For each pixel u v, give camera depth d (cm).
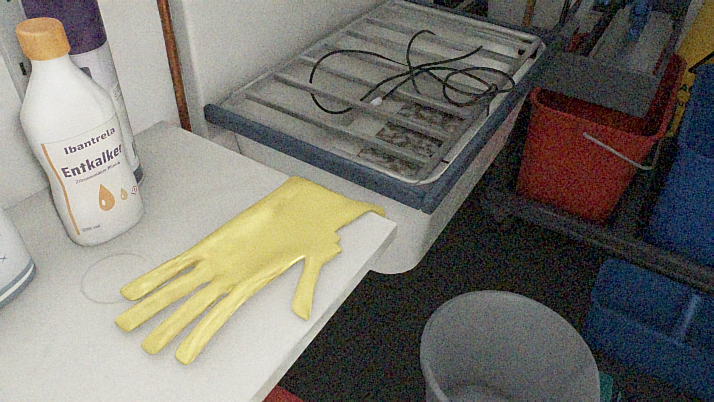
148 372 39.9
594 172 112.3
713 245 107.9
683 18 121.4
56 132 41.1
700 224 106.7
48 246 49.0
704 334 108.8
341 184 64.7
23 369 39.7
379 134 95.9
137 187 50.3
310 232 51.5
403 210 62.7
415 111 102.4
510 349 94.9
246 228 50.7
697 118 135.8
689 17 142.0
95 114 42.8
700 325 108.3
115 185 47.3
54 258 47.9
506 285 121.9
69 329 42.4
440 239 132.1
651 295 110.7
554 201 122.2
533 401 94.5
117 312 43.9
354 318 113.1
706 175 100.2
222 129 73.5
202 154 60.5
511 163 133.1
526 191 124.9
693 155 99.0
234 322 43.7
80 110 41.7
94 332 42.3
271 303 45.3
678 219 108.5
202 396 38.7
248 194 55.7
